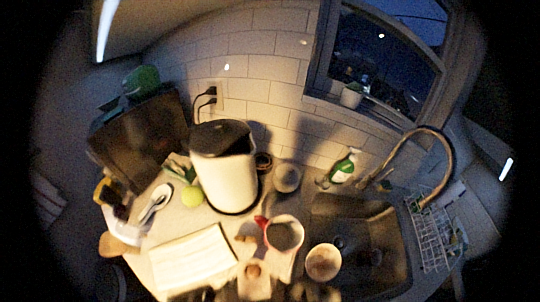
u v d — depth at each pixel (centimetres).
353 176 42.1
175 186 28.2
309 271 23.7
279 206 30.3
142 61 26.6
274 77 27.8
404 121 27.4
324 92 33.9
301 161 44.9
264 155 41.8
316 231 38.5
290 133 38.2
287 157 45.5
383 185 33.8
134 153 17.9
